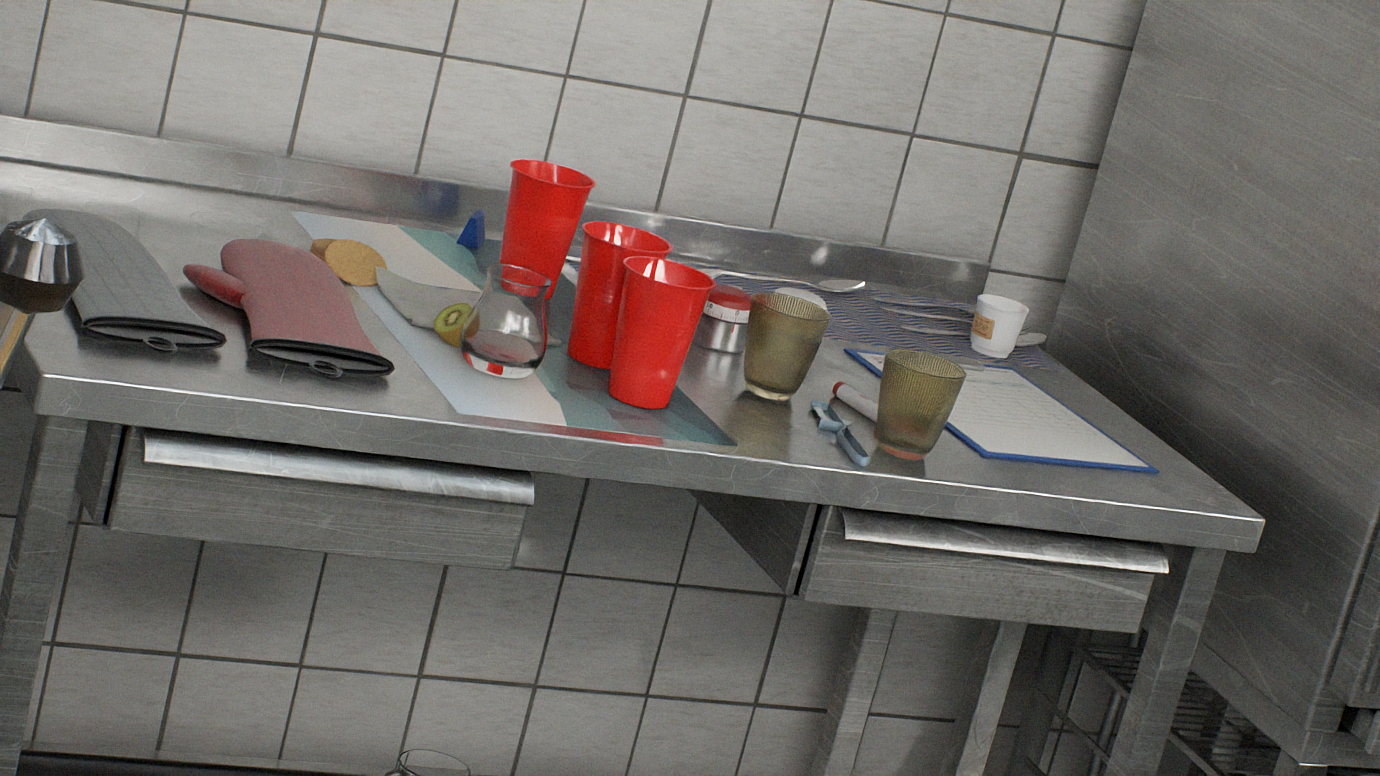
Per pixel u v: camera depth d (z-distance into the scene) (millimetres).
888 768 4354
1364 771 4245
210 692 3959
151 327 3160
